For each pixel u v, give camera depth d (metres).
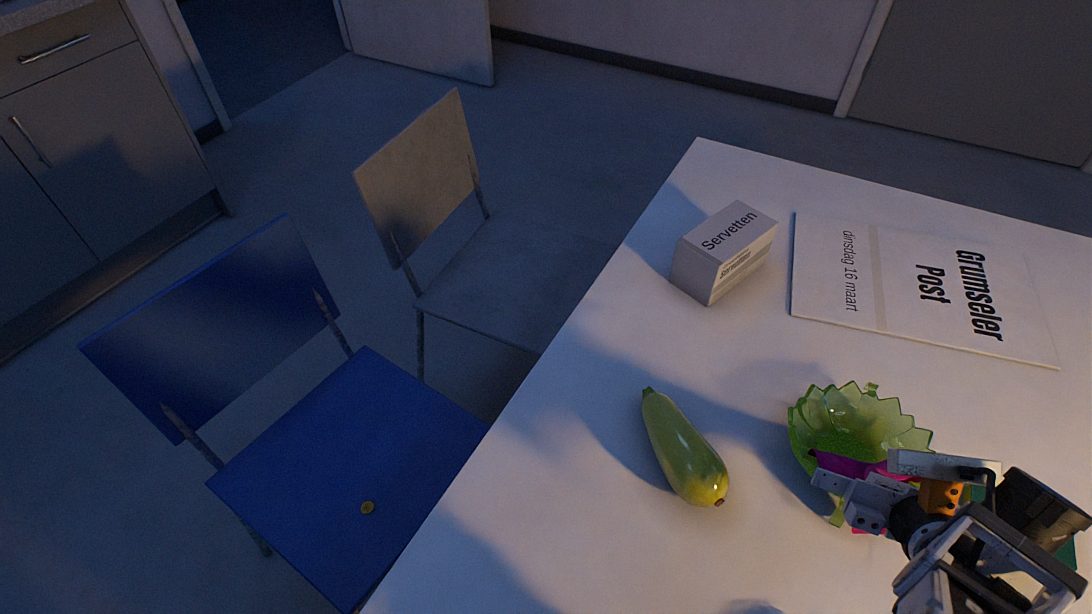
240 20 3.784
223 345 1.088
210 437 1.721
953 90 2.530
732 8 2.757
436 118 1.386
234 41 3.571
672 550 0.748
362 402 1.243
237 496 1.108
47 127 1.751
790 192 1.240
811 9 2.598
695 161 1.325
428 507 1.084
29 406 1.811
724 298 1.040
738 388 0.911
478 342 1.937
